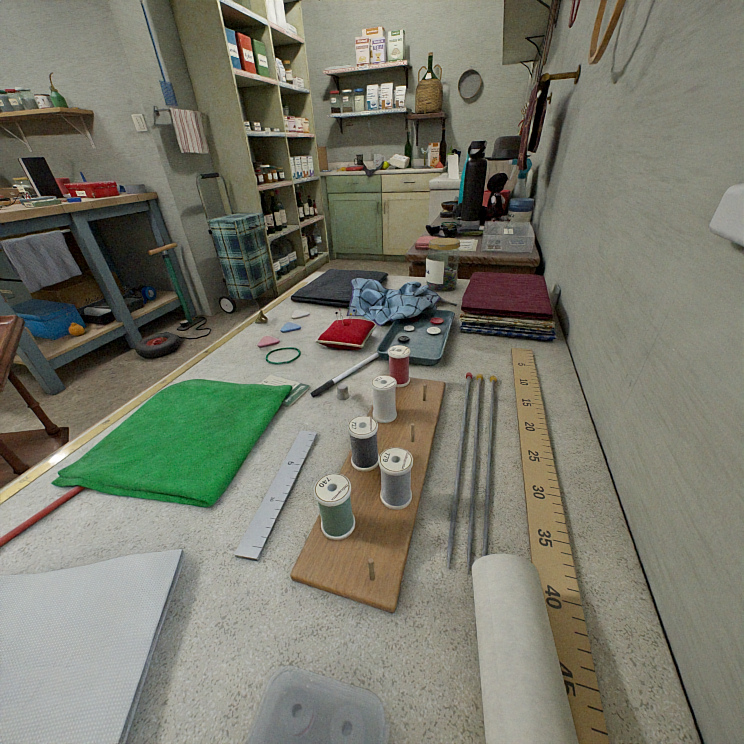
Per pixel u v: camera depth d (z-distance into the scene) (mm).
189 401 488
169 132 2178
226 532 325
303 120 3084
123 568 282
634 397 339
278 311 775
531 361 544
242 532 324
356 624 258
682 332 276
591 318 496
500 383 507
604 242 486
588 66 746
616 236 445
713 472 223
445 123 3321
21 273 1655
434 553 300
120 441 425
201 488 355
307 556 292
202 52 2165
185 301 2508
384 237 3662
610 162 510
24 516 350
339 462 391
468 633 250
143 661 233
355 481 356
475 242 1064
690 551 234
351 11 3092
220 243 2441
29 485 384
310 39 3284
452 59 3063
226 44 2106
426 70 3154
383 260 3820
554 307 726
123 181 2307
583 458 381
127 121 2077
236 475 382
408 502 327
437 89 3014
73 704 214
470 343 612
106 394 1868
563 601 260
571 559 286
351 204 3579
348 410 469
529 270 933
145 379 1979
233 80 2197
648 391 315
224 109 2304
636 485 314
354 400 487
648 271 346
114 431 444
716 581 209
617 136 495
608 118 550
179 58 2182
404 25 3037
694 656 219
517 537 309
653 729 207
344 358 587
